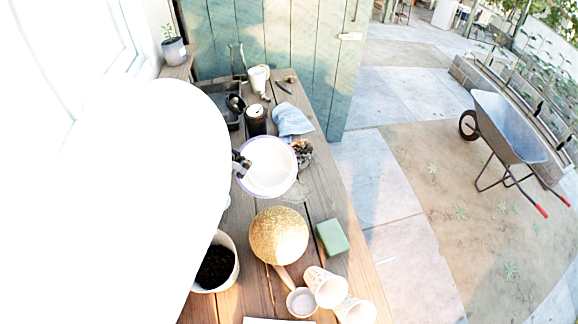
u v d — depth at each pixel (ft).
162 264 0.220
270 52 4.025
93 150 0.195
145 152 0.235
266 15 3.406
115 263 0.177
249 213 2.202
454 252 4.391
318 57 4.146
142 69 2.105
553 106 7.391
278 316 1.649
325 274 1.554
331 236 1.958
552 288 3.303
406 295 3.923
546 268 3.711
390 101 7.586
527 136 4.497
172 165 0.258
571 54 8.459
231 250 1.932
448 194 5.329
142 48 2.134
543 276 3.599
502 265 4.040
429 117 7.176
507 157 4.209
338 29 3.652
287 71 3.751
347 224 2.142
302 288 1.699
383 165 5.868
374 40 11.080
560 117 6.806
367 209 5.108
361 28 3.613
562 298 2.999
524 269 3.856
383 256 4.446
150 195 0.222
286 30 3.665
